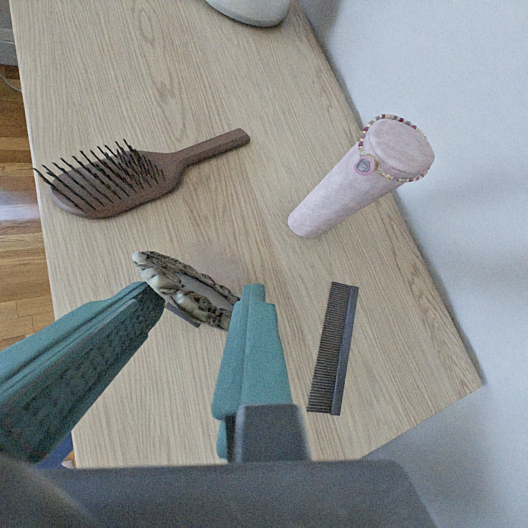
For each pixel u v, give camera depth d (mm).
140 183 179
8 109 878
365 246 261
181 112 239
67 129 198
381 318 240
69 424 51
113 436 149
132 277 180
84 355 58
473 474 319
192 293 88
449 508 379
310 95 309
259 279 211
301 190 257
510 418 255
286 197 248
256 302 79
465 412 305
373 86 306
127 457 149
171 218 203
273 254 223
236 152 245
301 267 228
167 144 223
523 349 228
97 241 180
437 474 384
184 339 178
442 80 232
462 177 238
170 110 235
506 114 195
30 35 213
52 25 223
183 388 169
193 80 256
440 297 275
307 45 341
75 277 168
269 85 291
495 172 212
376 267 257
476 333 266
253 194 236
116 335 72
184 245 199
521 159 194
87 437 146
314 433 187
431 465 391
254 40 307
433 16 225
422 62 244
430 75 240
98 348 63
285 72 307
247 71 286
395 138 118
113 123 212
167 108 235
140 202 191
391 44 269
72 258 171
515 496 273
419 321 254
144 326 90
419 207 290
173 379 169
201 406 169
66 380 53
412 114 268
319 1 353
